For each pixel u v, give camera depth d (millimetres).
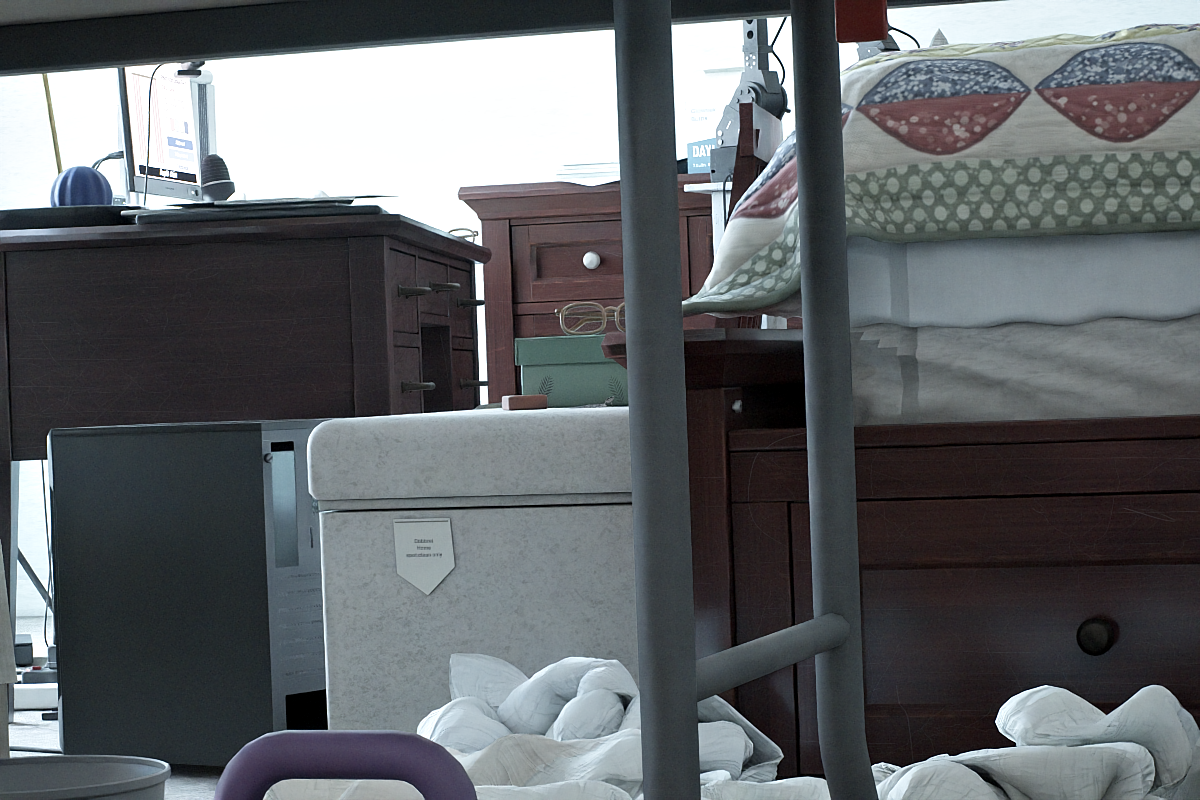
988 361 2914
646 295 1289
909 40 6351
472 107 6630
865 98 2934
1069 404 2896
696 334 2850
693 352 2851
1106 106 2850
